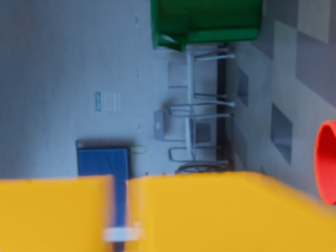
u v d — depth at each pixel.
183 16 4.696
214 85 6.779
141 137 6.890
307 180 3.632
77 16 6.474
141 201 0.054
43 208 0.053
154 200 0.055
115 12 6.488
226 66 6.681
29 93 6.669
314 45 3.418
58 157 6.892
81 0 6.431
